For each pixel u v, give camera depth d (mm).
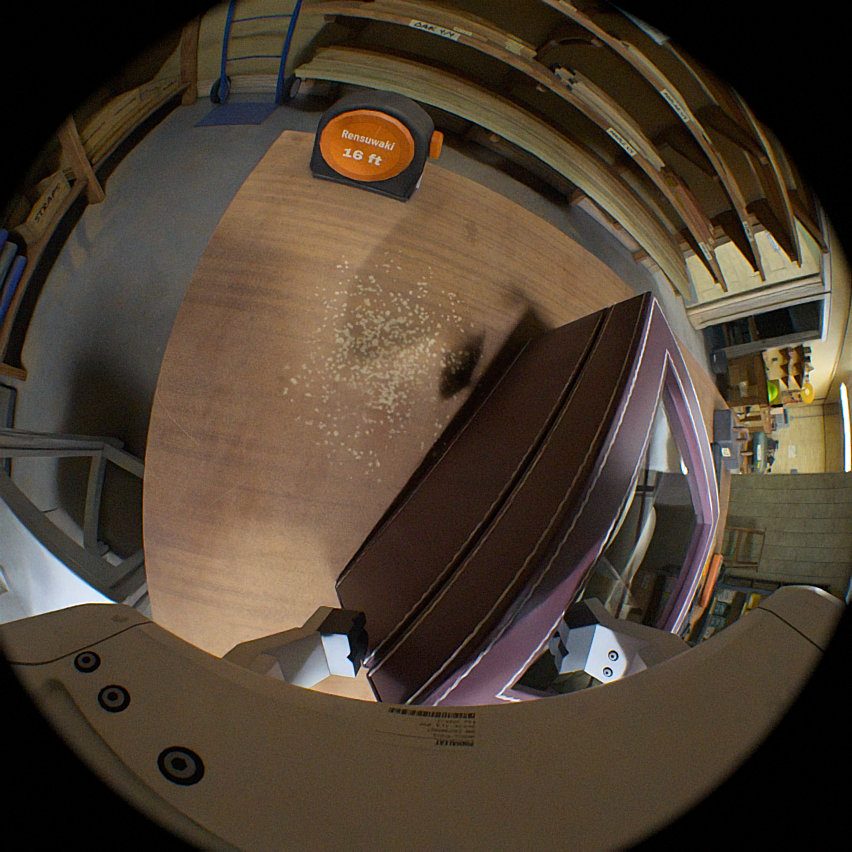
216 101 598
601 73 414
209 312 130
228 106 661
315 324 151
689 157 501
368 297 163
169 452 120
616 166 986
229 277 133
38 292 370
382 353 164
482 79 669
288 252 146
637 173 853
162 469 118
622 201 965
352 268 160
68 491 498
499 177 1213
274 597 135
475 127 1019
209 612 120
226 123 680
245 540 133
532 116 752
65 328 487
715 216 889
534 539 73
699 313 2035
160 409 119
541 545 70
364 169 140
